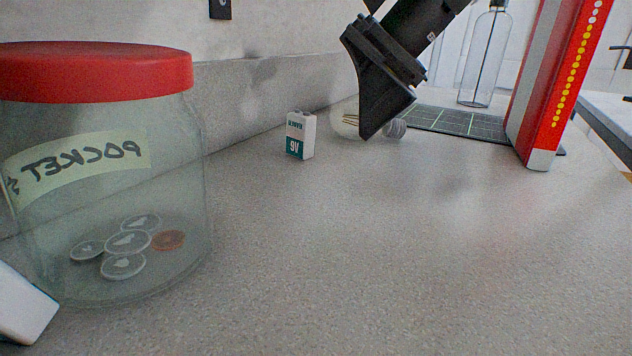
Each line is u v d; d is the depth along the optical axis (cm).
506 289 18.1
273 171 30.4
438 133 45.5
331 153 35.7
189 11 29.1
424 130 46.4
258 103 38.3
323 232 21.9
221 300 16.1
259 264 18.6
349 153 36.0
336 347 14.1
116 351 13.3
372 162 34.0
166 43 27.8
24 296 12.6
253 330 14.6
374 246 20.9
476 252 21.0
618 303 17.6
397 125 39.6
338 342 14.4
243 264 18.6
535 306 17.1
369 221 23.6
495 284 18.4
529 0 158.9
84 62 11.3
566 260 20.8
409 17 31.7
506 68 171.2
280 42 42.8
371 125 37.0
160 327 14.5
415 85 35.8
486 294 17.6
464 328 15.5
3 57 10.9
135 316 14.9
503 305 17.0
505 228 23.9
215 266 18.3
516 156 38.7
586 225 25.0
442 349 14.4
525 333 15.4
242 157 33.0
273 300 16.3
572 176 34.0
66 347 13.4
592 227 24.8
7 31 18.5
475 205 26.8
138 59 12.4
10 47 13.1
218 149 33.9
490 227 23.9
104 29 23.1
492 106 65.8
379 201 26.4
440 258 20.2
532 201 28.1
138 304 15.5
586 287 18.6
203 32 31.0
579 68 30.5
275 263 18.8
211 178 28.3
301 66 45.2
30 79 11.0
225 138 34.5
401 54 32.4
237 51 35.9
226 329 14.6
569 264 20.5
